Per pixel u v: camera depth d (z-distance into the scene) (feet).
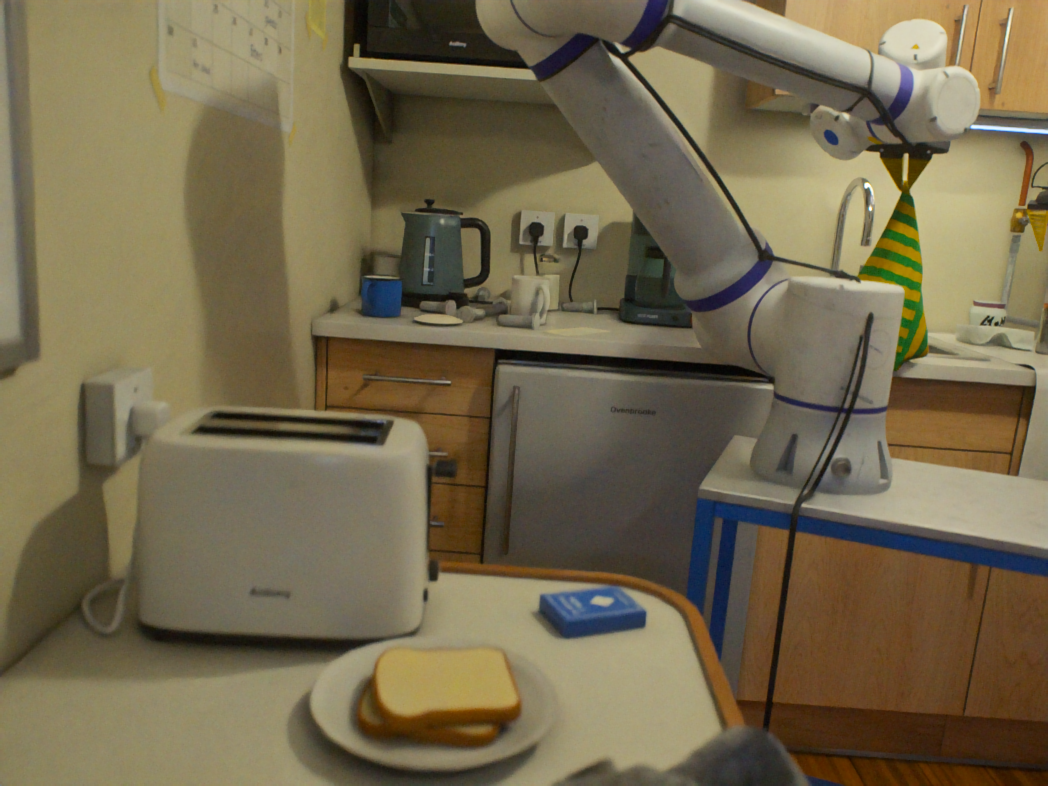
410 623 2.778
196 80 3.576
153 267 3.307
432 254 6.690
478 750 2.245
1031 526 3.818
